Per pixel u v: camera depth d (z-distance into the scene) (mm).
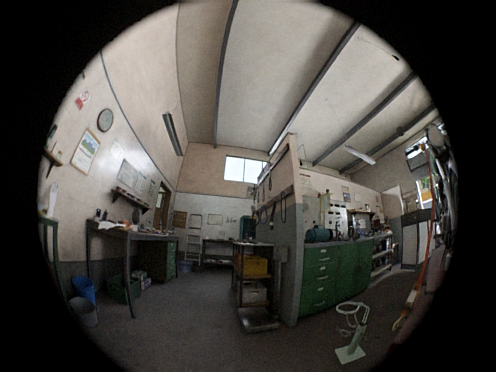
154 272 1747
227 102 2991
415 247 1041
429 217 947
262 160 5097
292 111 3153
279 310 1165
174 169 3661
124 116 1040
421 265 784
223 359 472
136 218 1048
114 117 861
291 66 1833
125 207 1511
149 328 583
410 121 1571
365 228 2321
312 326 844
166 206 3501
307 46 1235
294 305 979
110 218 1150
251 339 750
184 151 4338
